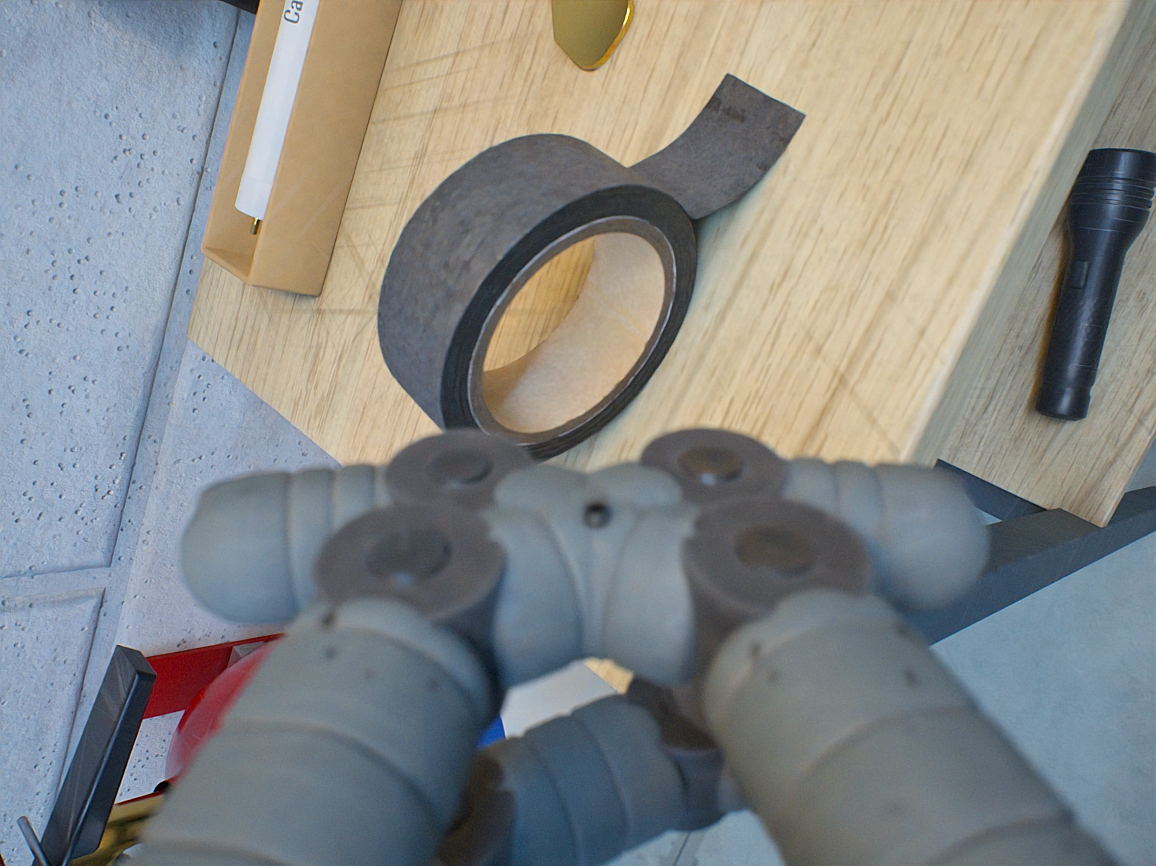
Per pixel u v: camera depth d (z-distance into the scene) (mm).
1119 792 943
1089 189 547
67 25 331
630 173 200
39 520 405
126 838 377
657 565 84
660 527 86
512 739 111
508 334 280
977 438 625
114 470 420
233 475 469
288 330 357
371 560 81
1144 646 931
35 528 405
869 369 206
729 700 77
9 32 320
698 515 88
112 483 422
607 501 90
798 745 68
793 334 219
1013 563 406
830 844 63
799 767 67
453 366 190
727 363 230
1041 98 184
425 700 71
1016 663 1009
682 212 209
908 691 68
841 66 212
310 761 63
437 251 189
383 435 318
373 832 61
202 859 57
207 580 90
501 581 81
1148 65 564
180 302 410
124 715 348
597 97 259
